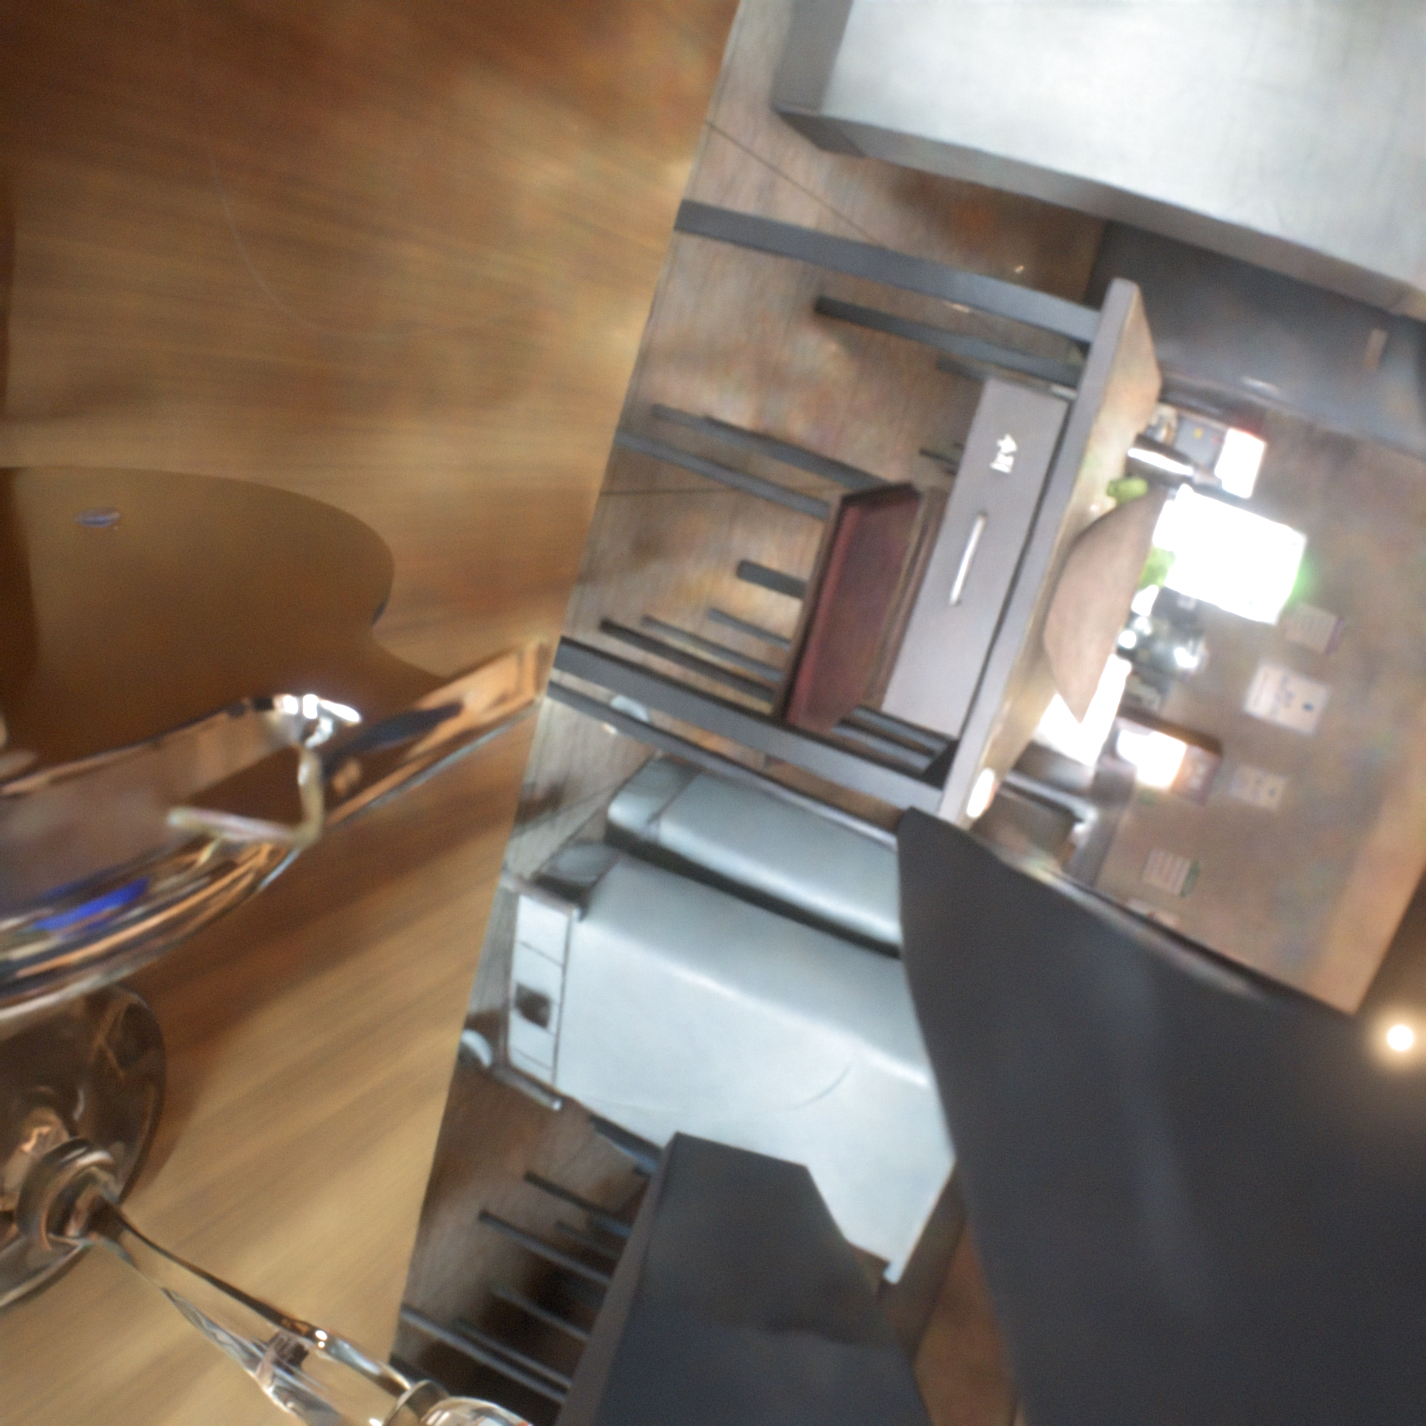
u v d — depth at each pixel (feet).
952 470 14.444
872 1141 5.841
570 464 0.837
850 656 5.941
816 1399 0.200
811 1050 5.803
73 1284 0.607
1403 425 18.898
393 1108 0.935
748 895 6.780
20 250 0.386
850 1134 5.886
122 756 0.167
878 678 7.063
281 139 0.481
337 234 0.539
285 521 0.292
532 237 0.688
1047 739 20.396
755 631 8.494
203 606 0.227
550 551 0.857
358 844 0.756
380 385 0.614
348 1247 0.941
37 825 0.175
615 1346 0.191
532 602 0.860
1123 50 5.732
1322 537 19.734
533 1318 10.880
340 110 0.506
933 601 4.674
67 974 0.176
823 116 6.436
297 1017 0.755
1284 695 20.358
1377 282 5.739
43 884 0.178
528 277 0.701
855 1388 0.206
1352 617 19.743
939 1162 5.644
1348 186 5.447
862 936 6.548
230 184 0.466
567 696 5.820
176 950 0.616
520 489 0.787
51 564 0.248
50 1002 0.177
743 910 6.353
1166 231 6.564
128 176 0.417
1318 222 5.538
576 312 0.767
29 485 0.319
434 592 0.737
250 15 0.435
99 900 0.182
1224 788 21.013
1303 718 20.290
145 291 0.448
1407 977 18.426
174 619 0.219
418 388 0.646
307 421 0.572
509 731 0.898
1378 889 20.210
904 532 6.082
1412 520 19.102
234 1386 0.827
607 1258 11.987
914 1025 5.772
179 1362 0.741
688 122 0.802
